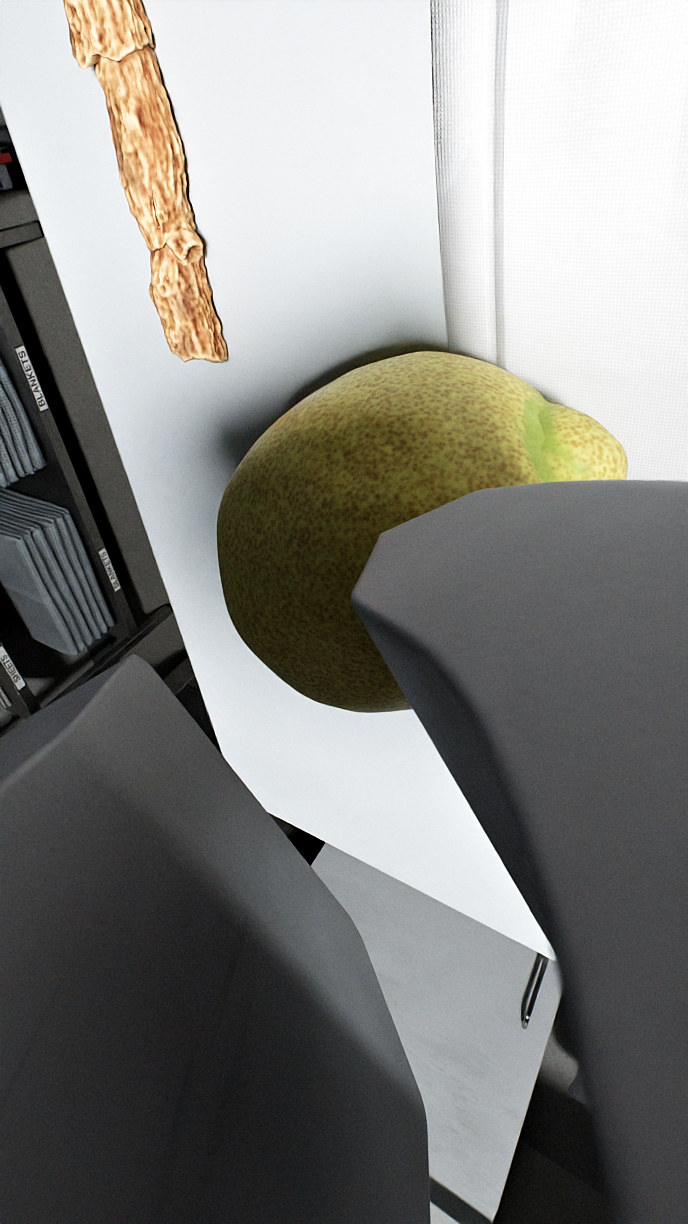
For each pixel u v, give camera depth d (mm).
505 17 106
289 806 354
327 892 97
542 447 108
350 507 106
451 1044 1193
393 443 105
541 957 1296
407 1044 1198
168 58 140
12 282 1502
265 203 149
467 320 140
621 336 126
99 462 1765
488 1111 1113
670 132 104
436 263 137
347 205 139
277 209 148
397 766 270
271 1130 56
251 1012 59
